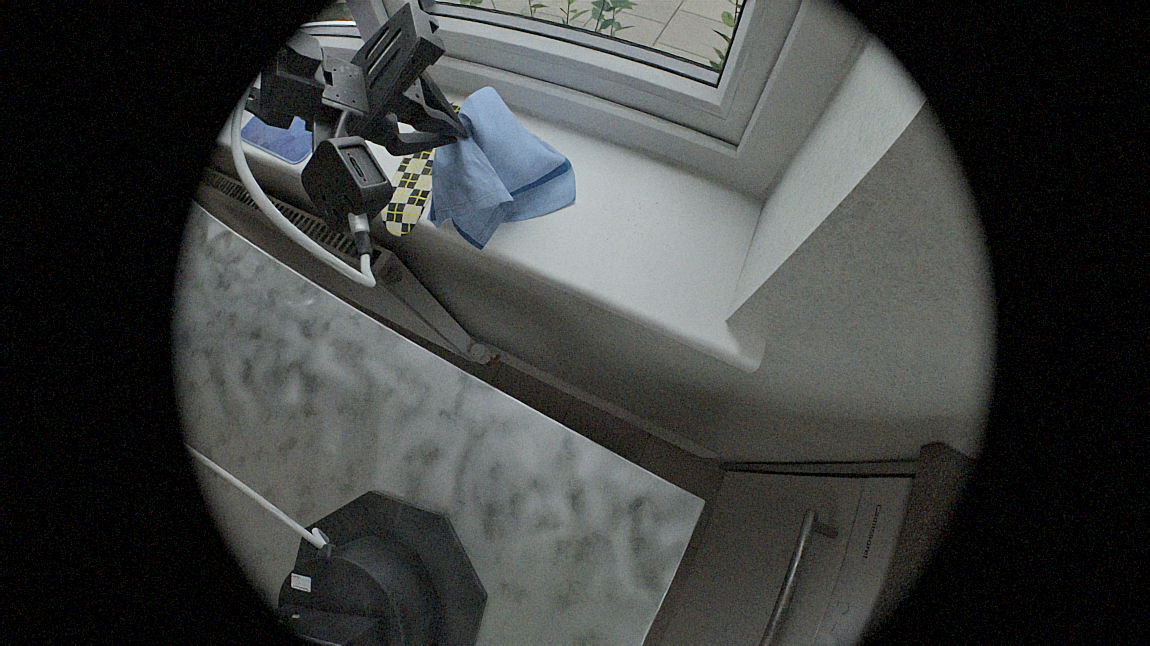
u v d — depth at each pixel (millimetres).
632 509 347
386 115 270
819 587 508
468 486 353
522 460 362
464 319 1027
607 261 407
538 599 321
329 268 811
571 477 356
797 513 665
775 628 486
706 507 1188
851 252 225
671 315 386
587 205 431
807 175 286
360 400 380
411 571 296
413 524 333
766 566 679
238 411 373
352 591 250
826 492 609
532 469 359
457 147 332
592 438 1261
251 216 681
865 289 246
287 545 329
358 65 234
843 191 198
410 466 359
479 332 1104
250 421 370
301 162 461
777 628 486
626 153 457
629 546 336
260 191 143
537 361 1100
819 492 629
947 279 199
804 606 517
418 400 380
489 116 336
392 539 328
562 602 320
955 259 183
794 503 691
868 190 181
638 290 396
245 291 423
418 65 223
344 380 387
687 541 337
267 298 419
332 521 332
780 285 290
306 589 248
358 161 203
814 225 228
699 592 902
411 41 202
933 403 323
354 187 198
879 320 266
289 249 848
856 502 523
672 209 430
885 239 202
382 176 214
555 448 365
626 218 425
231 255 441
